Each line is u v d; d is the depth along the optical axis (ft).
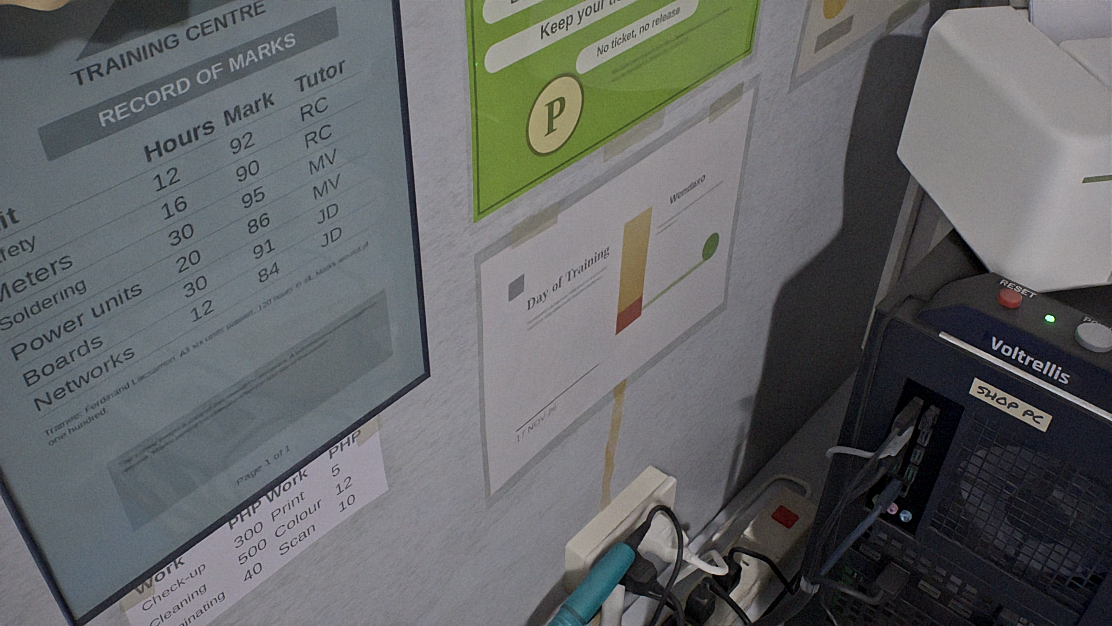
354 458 1.885
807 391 3.953
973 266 2.361
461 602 2.494
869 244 3.712
